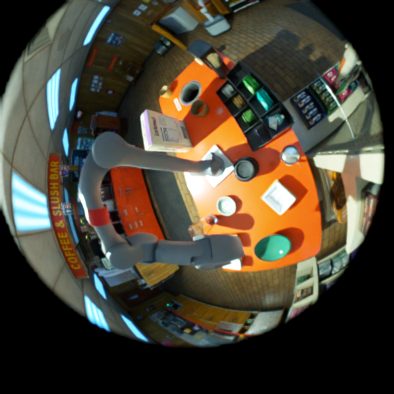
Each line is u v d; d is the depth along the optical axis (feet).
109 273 3.057
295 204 0.954
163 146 1.585
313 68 1.689
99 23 2.795
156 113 1.694
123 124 11.624
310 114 1.185
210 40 4.911
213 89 1.816
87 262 2.834
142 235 0.701
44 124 2.335
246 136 1.466
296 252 0.708
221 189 1.701
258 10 2.147
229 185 1.621
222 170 1.623
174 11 3.835
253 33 3.108
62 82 3.153
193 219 5.529
